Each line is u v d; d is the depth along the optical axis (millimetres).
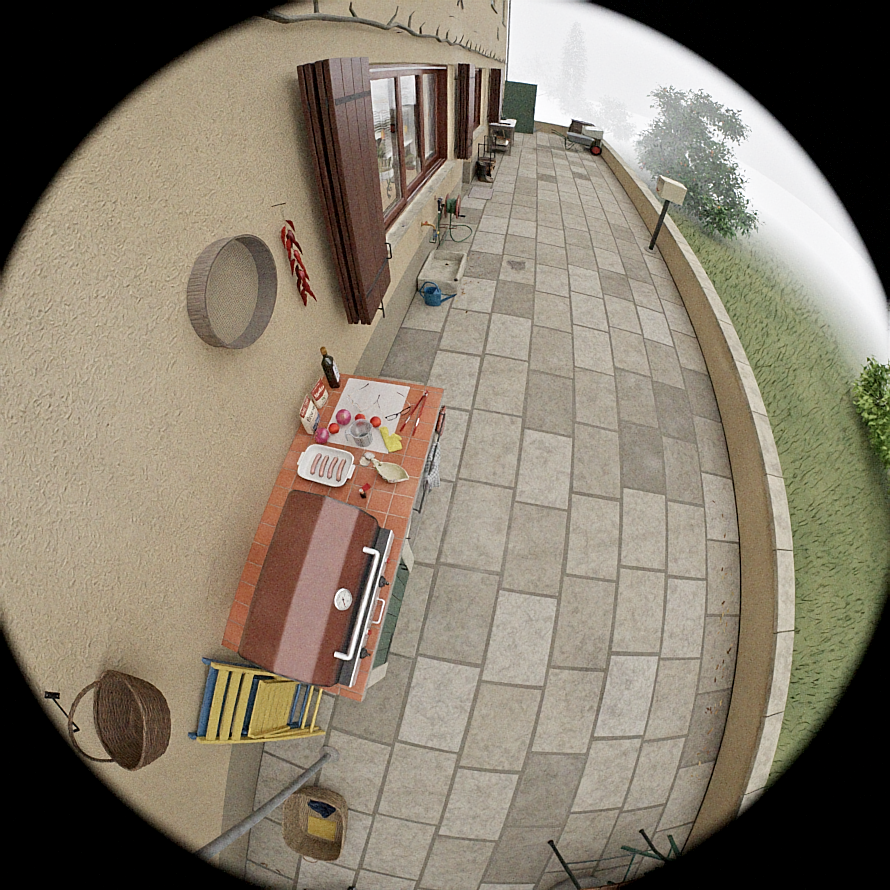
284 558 1143
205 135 614
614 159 6387
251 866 967
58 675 401
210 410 1117
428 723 1755
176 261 764
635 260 4132
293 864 1061
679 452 2633
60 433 508
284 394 1618
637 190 5104
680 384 3002
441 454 2650
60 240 349
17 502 375
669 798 1257
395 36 1195
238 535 1403
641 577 2159
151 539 881
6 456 340
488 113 5607
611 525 2358
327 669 1039
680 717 1610
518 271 3805
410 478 1678
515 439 2706
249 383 1323
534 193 5198
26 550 392
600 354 3155
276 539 1187
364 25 886
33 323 359
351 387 1943
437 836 1310
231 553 1358
